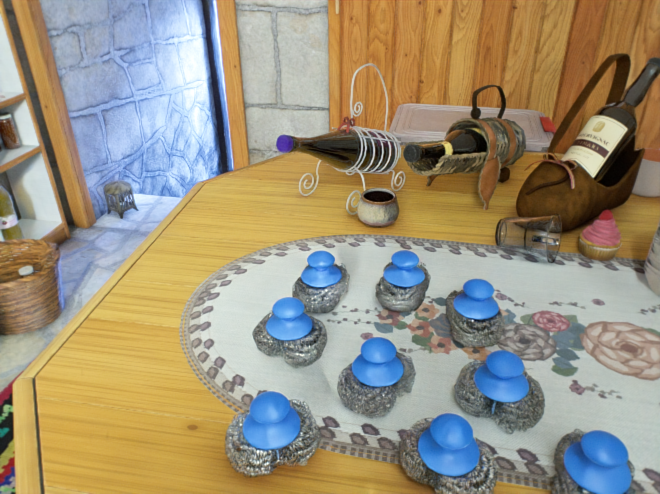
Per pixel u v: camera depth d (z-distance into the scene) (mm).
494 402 605
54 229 2403
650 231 988
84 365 702
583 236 909
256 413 534
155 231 1007
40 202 2426
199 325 768
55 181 2520
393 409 632
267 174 1228
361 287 843
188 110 3504
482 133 1043
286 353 677
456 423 513
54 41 2256
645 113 1808
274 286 848
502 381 593
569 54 1767
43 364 706
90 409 638
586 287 837
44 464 573
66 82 2353
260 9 1931
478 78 1866
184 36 3344
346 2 1833
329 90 1994
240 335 748
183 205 1099
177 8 3224
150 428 613
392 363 627
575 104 1014
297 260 912
